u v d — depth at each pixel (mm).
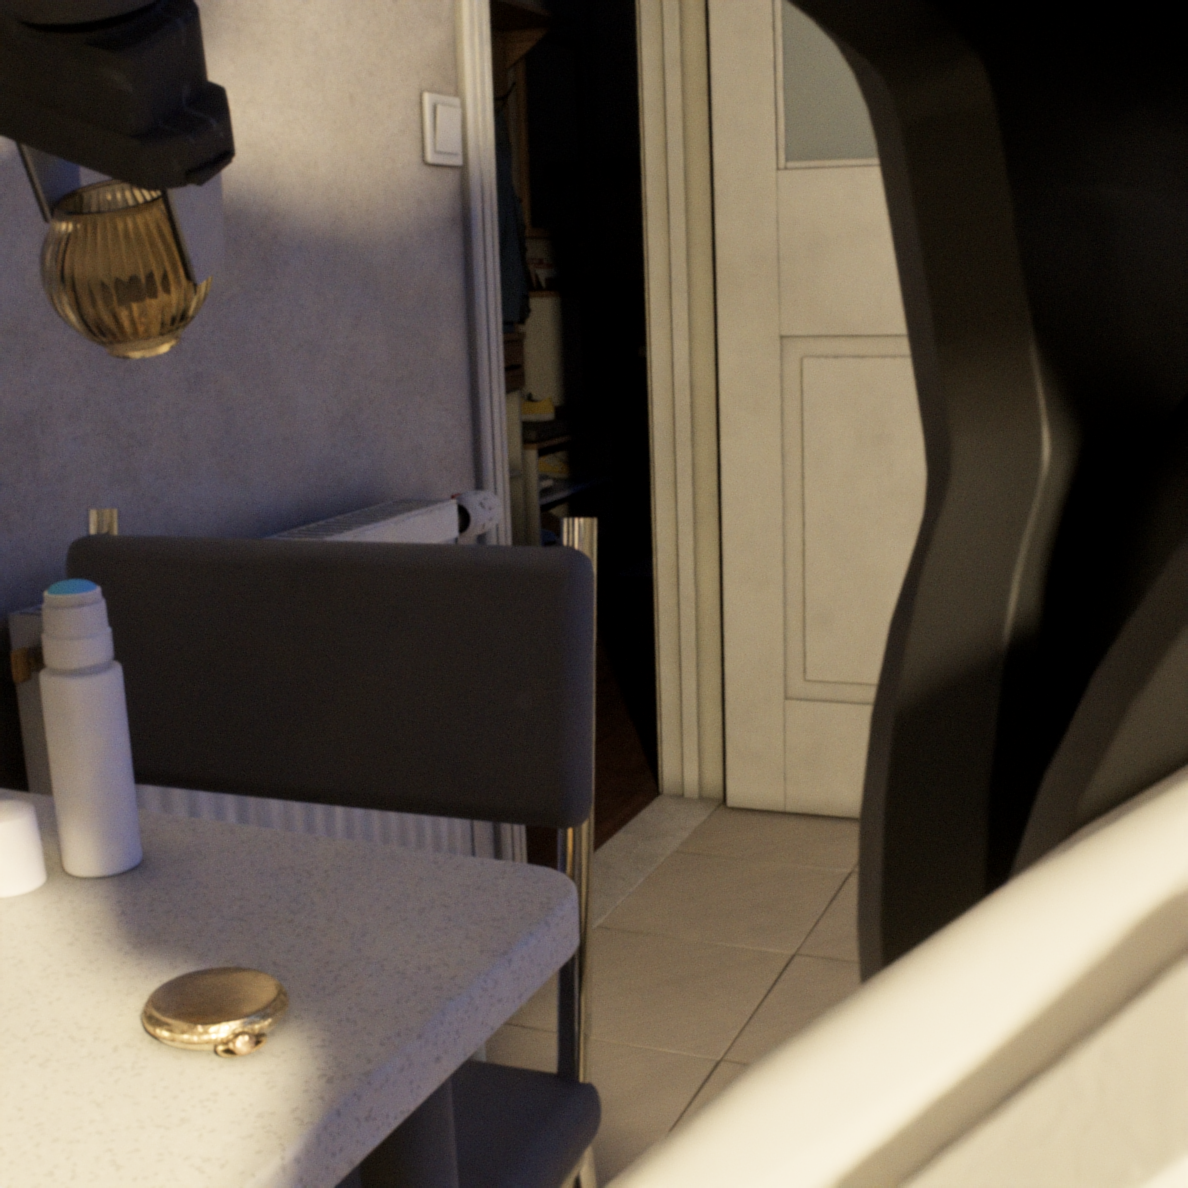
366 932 541
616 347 5812
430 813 951
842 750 2733
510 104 5529
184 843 633
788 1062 77
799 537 2689
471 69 1816
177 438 1384
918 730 107
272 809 1379
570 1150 902
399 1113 454
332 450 1620
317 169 1562
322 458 1604
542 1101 926
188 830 648
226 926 548
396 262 1717
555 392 5647
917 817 106
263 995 471
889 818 107
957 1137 69
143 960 521
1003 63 112
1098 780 76
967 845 103
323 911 560
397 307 1725
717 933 2310
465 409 1885
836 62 2507
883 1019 72
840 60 2504
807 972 2167
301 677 969
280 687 975
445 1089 569
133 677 1015
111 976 508
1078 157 122
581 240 6163
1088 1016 63
